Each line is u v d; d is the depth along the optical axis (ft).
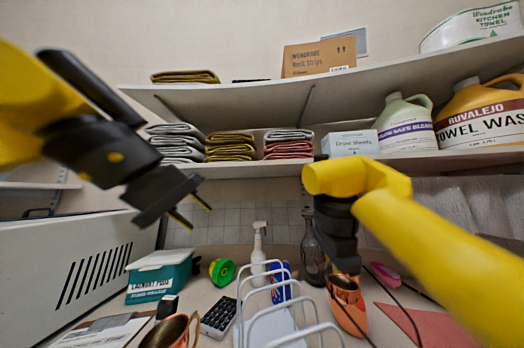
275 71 3.253
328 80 1.865
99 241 1.913
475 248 0.473
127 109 0.769
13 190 2.707
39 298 1.570
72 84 0.705
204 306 1.714
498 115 1.751
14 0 3.944
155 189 0.788
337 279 1.676
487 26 2.074
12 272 1.441
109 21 3.762
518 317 0.397
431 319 1.637
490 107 1.782
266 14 3.503
